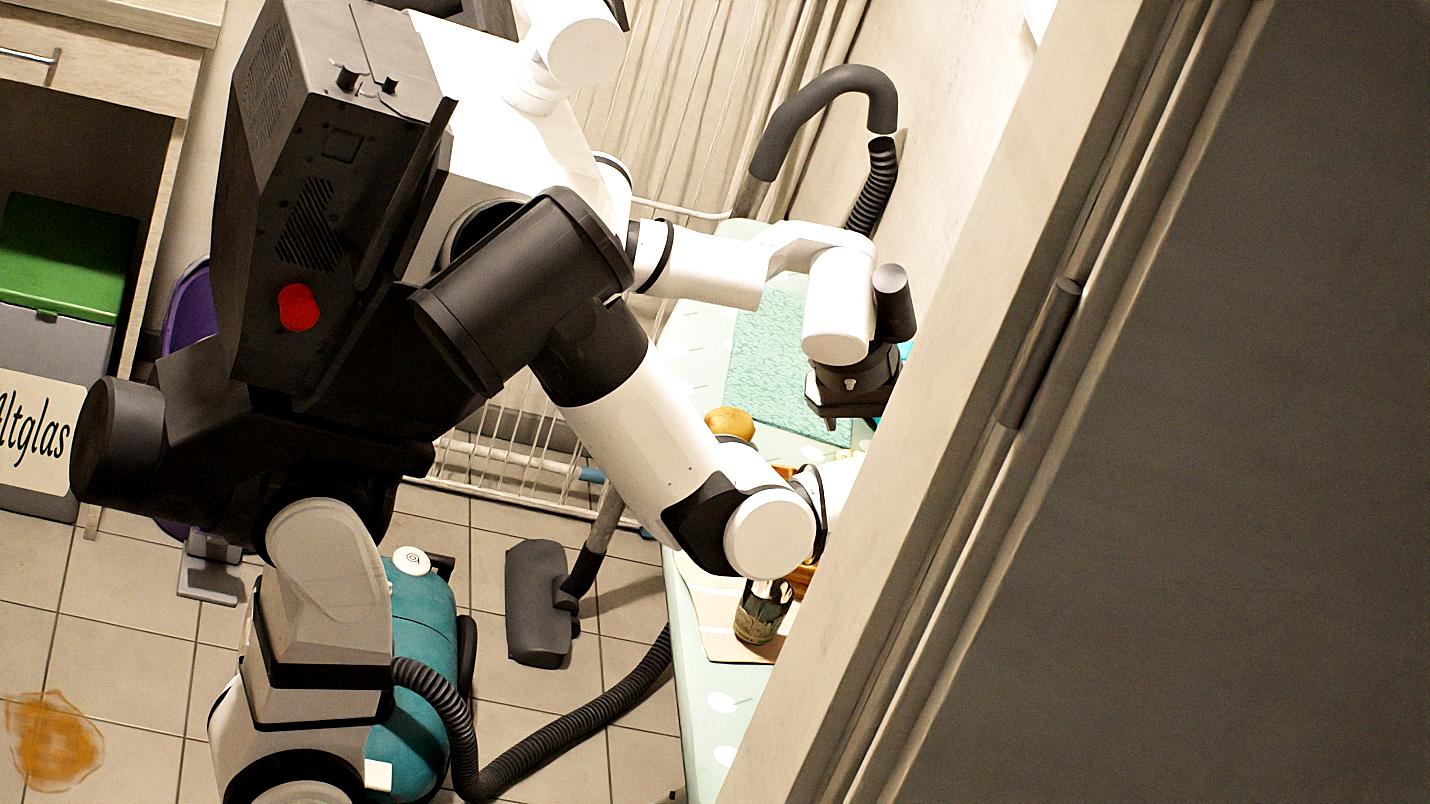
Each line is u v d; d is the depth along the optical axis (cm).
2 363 342.8
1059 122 120.0
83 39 311.4
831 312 238.6
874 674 133.4
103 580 352.1
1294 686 124.0
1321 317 112.5
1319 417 115.4
